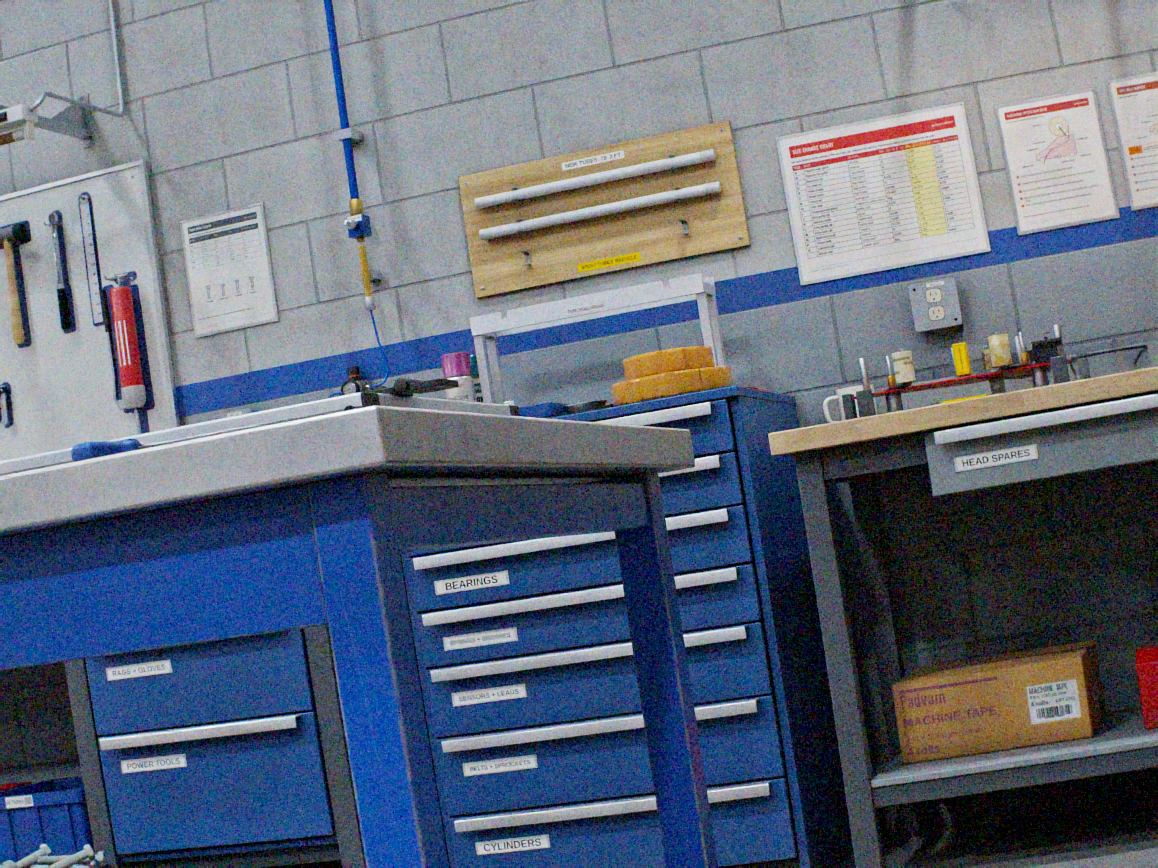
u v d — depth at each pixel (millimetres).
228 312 5156
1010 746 4111
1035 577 4575
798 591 4416
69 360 5274
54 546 1697
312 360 5091
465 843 4302
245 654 4334
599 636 4224
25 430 5311
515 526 1942
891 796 3999
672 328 4828
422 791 1612
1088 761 3888
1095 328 4543
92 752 4447
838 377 4713
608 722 4180
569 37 4911
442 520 1767
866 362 4695
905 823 4547
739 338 4782
